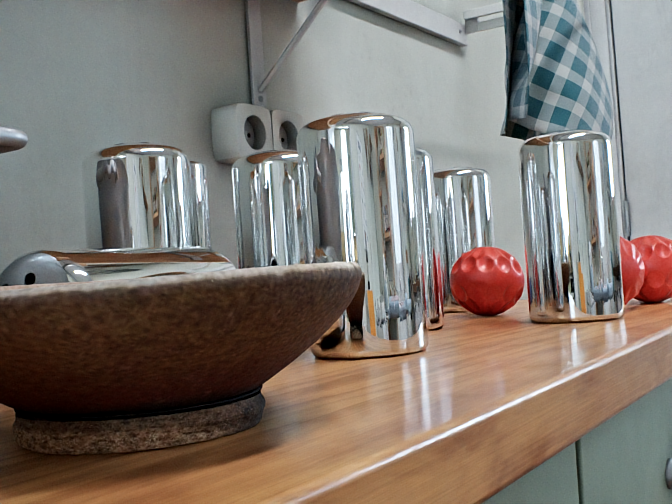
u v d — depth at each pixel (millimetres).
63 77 796
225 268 486
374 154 475
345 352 475
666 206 2103
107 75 841
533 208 625
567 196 608
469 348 492
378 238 474
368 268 473
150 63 891
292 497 203
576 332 541
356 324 473
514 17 1144
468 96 1550
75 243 795
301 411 317
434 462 261
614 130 2157
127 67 864
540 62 1125
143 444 261
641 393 462
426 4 1435
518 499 360
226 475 224
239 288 235
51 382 240
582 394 380
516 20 1204
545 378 355
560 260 610
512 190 1694
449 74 1490
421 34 1412
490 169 1611
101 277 390
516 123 1249
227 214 977
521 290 737
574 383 372
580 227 606
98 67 832
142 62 882
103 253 412
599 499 450
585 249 606
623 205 2158
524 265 1721
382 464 236
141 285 224
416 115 1377
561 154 609
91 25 828
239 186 620
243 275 236
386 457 239
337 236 476
